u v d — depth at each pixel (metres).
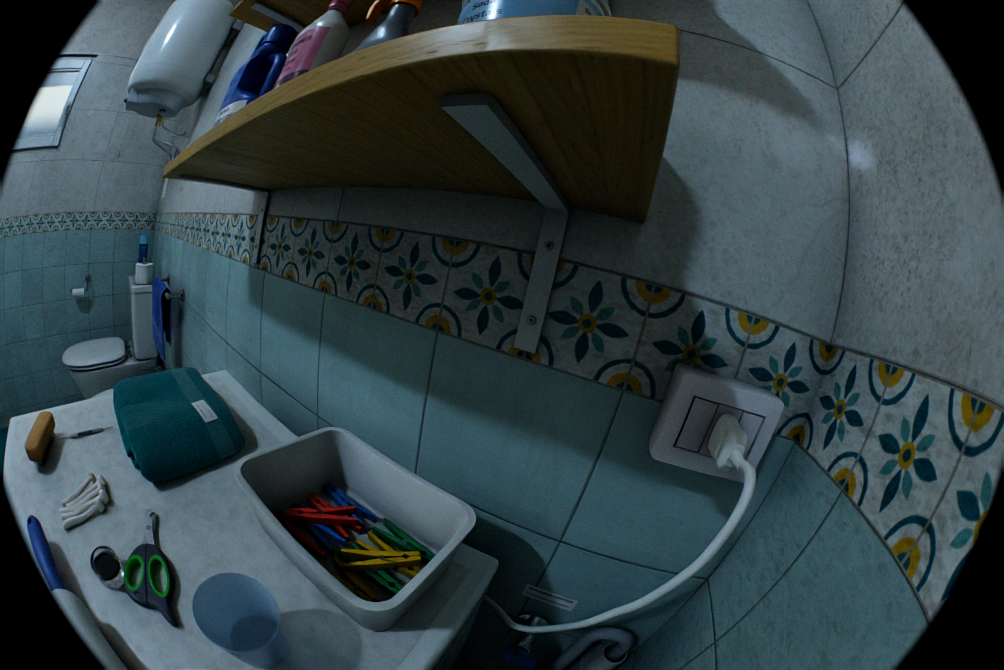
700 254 0.241
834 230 0.181
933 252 0.058
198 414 0.268
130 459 0.176
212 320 0.613
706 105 0.215
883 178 0.105
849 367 0.157
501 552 0.349
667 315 0.257
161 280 0.816
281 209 0.444
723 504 0.246
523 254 0.300
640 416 0.275
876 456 0.096
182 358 0.810
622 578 0.292
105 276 0.820
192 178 0.302
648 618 0.282
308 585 0.182
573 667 0.332
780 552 0.160
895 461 0.075
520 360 0.313
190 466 0.222
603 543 0.298
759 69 0.180
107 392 0.591
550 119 0.117
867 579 0.050
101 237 0.728
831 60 0.124
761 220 0.214
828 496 0.135
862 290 0.151
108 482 0.125
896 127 0.066
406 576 0.227
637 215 0.236
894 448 0.080
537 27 0.070
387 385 0.381
